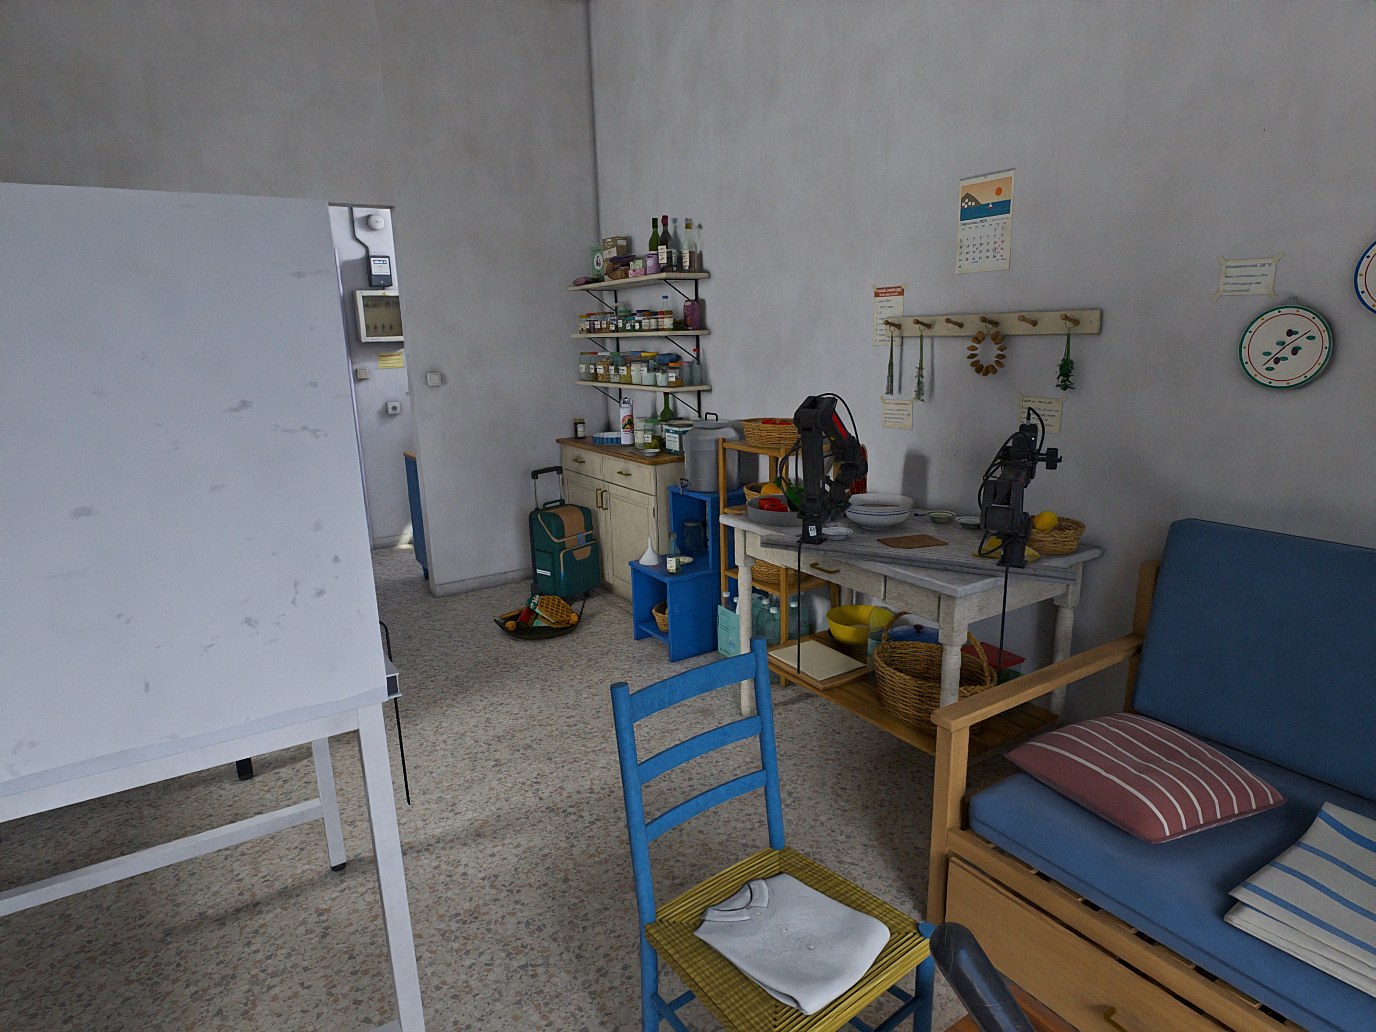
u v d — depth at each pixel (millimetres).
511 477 4788
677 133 3958
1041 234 2420
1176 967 1459
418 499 4726
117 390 1038
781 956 1303
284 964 1921
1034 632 2652
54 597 1047
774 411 3641
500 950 1952
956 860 1860
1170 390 2171
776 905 1420
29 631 1039
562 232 4677
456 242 4367
